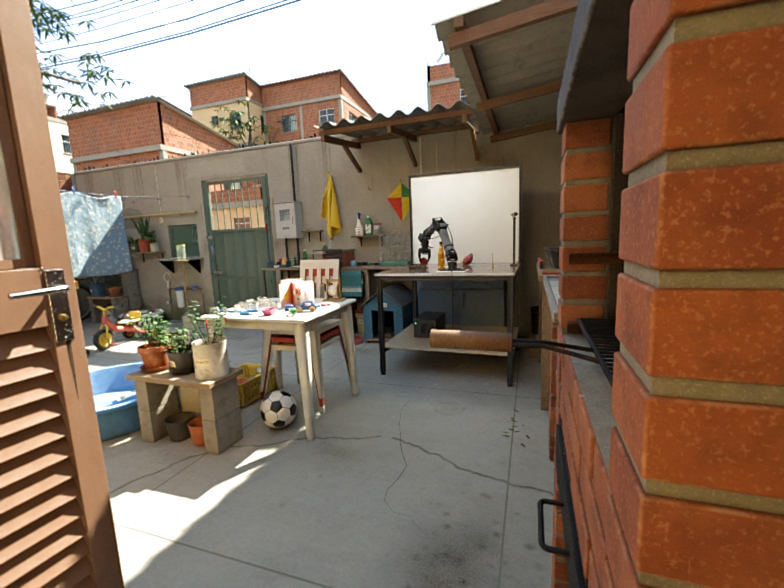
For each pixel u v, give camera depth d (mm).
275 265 4791
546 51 2377
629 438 276
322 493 1720
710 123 207
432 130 4150
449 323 4036
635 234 267
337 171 4665
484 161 4032
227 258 5430
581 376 635
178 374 2118
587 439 471
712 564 240
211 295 5615
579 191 852
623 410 294
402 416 2429
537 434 2148
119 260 5095
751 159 208
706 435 231
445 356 3599
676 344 229
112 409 2206
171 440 2227
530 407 2480
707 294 220
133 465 2003
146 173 5669
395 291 4193
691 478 237
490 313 3879
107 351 4265
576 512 567
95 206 4810
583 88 642
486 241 3666
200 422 2256
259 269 5277
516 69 2587
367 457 1988
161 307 5985
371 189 4558
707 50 203
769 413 219
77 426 1003
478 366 3290
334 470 1887
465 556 1351
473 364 3345
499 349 650
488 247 3668
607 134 817
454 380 2996
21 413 912
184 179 5452
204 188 5355
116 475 1921
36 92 910
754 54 197
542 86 2783
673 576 248
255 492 1746
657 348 233
